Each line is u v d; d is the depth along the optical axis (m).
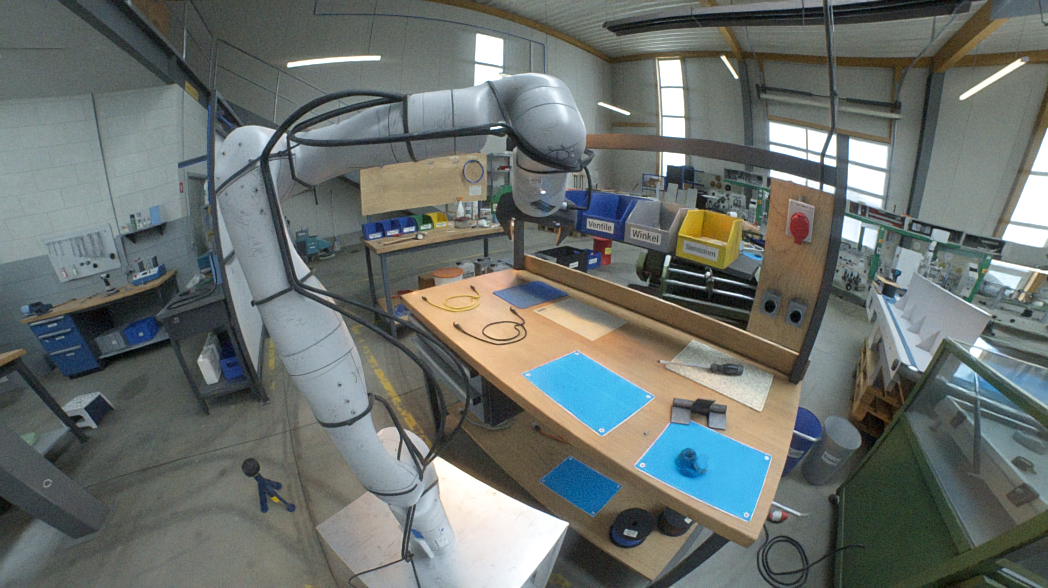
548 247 5.884
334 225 5.797
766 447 0.491
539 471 1.235
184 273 2.272
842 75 3.403
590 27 7.082
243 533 0.708
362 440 0.298
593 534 0.902
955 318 0.471
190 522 0.607
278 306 0.235
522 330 1.085
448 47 6.035
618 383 0.799
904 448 0.433
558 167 0.290
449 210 7.725
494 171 7.653
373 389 2.042
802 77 4.400
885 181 3.371
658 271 2.766
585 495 1.092
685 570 0.458
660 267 2.749
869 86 2.942
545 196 0.395
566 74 8.562
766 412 0.600
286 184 0.249
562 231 0.553
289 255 0.228
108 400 0.958
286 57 3.717
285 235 0.222
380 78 5.398
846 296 3.696
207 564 0.488
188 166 2.148
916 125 2.350
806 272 0.622
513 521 0.548
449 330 1.077
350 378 0.293
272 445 1.331
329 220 5.869
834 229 0.506
